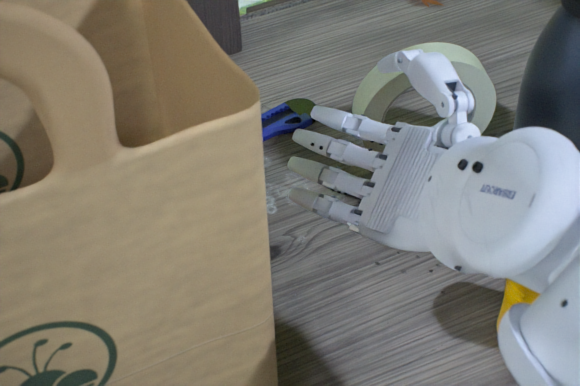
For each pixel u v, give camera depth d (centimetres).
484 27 105.7
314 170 73.9
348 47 103.9
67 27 41.9
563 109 71.2
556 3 108.3
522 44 103.7
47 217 48.0
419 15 107.3
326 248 85.7
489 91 87.5
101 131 46.2
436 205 56.7
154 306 55.6
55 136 45.2
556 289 48.0
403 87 85.0
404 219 63.7
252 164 51.7
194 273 55.4
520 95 74.8
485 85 86.9
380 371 77.3
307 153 93.5
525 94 73.6
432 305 81.4
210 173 50.9
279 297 82.5
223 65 53.1
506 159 52.3
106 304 53.7
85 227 49.5
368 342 79.1
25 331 52.2
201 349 60.0
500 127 95.3
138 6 63.5
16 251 48.5
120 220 50.3
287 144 94.4
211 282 56.5
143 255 52.7
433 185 57.7
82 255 50.6
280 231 87.1
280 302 81.9
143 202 50.3
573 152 50.3
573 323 46.3
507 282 75.5
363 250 85.4
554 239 49.1
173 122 68.4
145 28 64.7
